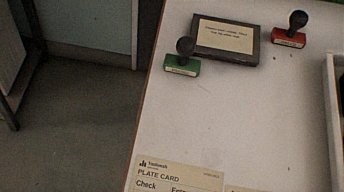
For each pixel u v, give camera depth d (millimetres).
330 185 444
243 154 454
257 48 527
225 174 438
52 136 1331
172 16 563
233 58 513
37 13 1328
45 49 1455
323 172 452
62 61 1506
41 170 1262
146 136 454
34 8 1309
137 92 1464
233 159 449
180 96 489
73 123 1366
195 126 468
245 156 453
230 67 523
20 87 1327
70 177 1259
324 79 519
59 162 1283
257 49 526
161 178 427
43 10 1311
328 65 503
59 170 1268
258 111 489
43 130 1339
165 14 564
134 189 417
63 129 1349
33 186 1231
